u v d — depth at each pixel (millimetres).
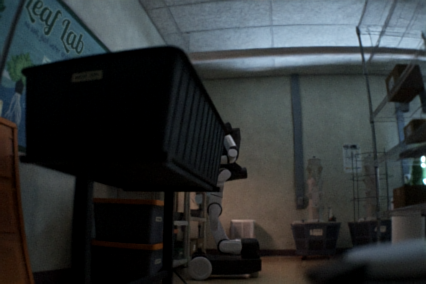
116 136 1128
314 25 4085
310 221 4436
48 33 2055
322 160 5193
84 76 1178
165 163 1192
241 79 5758
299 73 5526
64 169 1430
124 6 3299
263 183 5289
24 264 1493
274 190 5231
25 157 1206
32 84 1221
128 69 1146
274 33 4350
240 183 5357
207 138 1707
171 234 2039
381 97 5225
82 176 1136
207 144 1718
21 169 1837
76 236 1090
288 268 3481
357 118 5230
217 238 3057
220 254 5152
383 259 411
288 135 5387
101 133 1140
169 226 2053
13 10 1647
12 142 1676
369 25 3928
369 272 425
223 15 3986
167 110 1124
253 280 2748
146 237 2352
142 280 1579
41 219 2002
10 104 1721
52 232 2109
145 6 3789
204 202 4670
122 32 3279
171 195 2095
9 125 1661
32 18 1857
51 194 2135
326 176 5125
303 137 5333
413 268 371
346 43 4455
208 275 2752
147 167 1410
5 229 1423
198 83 1411
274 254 5001
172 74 1133
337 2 3553
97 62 1174
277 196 5201
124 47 3338
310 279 471
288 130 5405
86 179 1130
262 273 3158
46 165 1299
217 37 4505
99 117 1148
